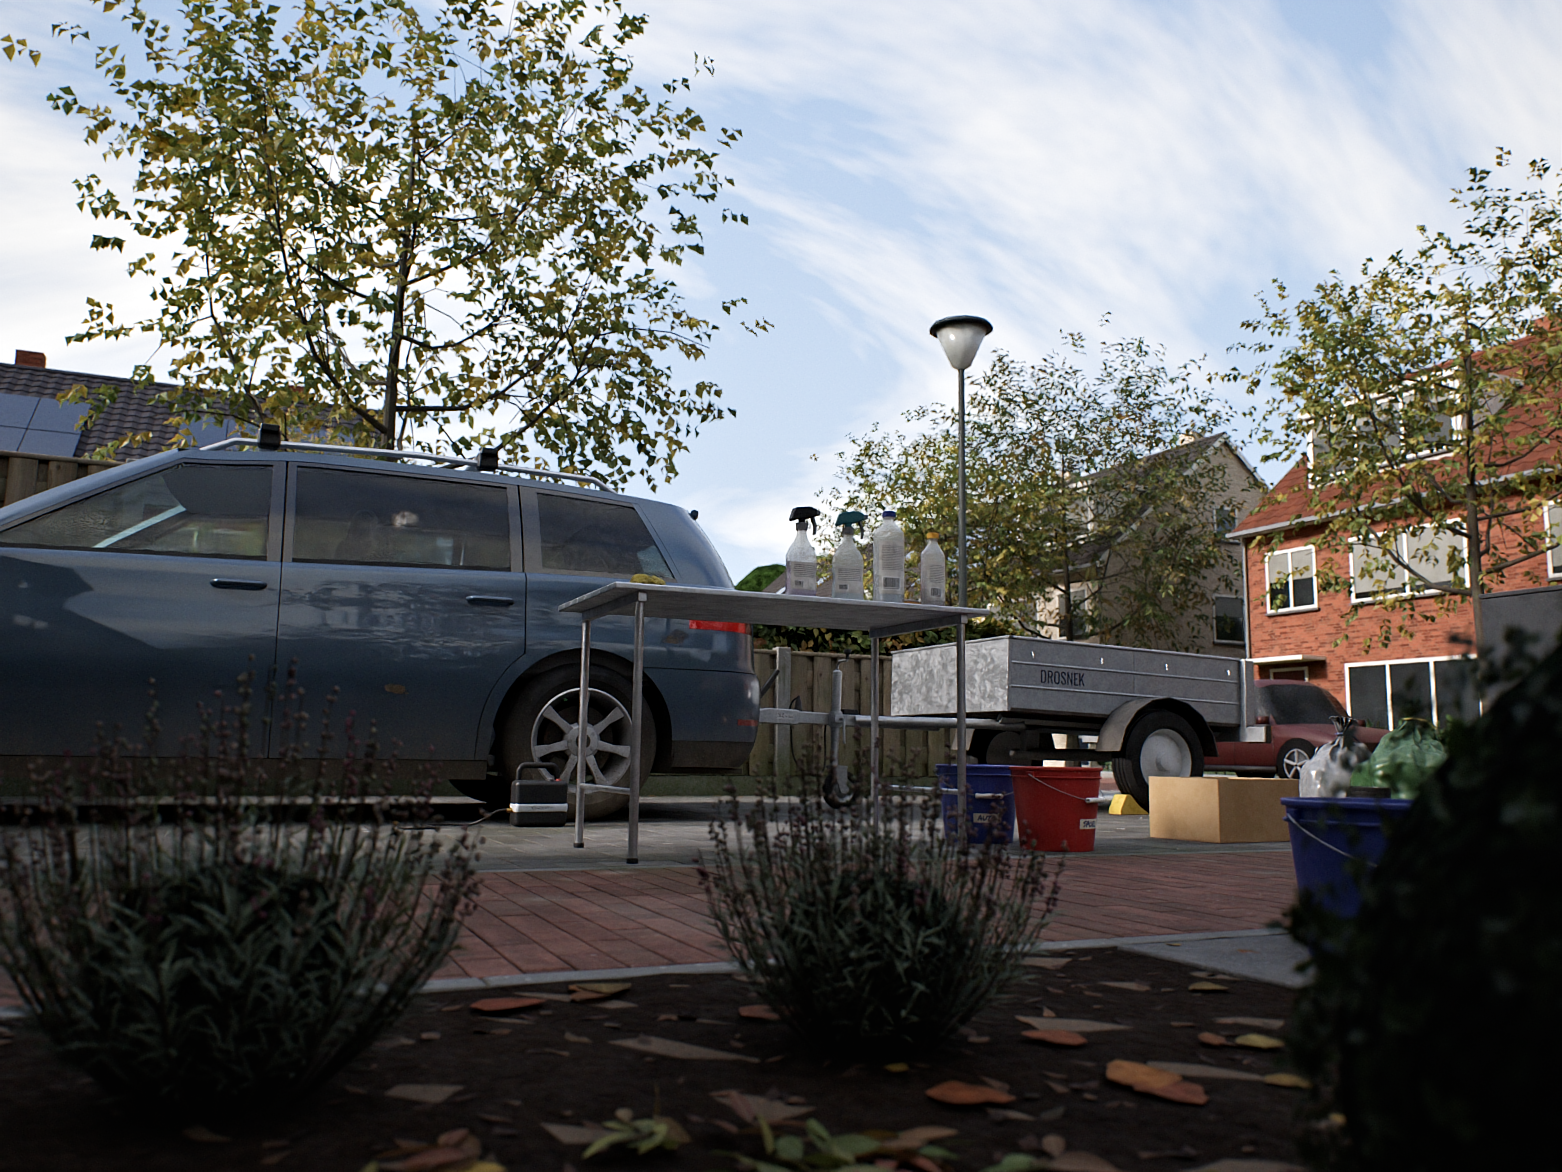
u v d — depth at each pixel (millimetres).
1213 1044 1220
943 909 1187
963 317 11891
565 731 4766
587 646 3579
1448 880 519
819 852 1085
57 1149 845
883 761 8325
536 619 4740
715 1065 1110
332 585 4441
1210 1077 1096
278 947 930
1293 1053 530
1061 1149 830
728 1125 888
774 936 1095
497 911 2110
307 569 4418
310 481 5270
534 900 2275
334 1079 1041
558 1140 894
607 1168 827
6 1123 904
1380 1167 548
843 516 3447
